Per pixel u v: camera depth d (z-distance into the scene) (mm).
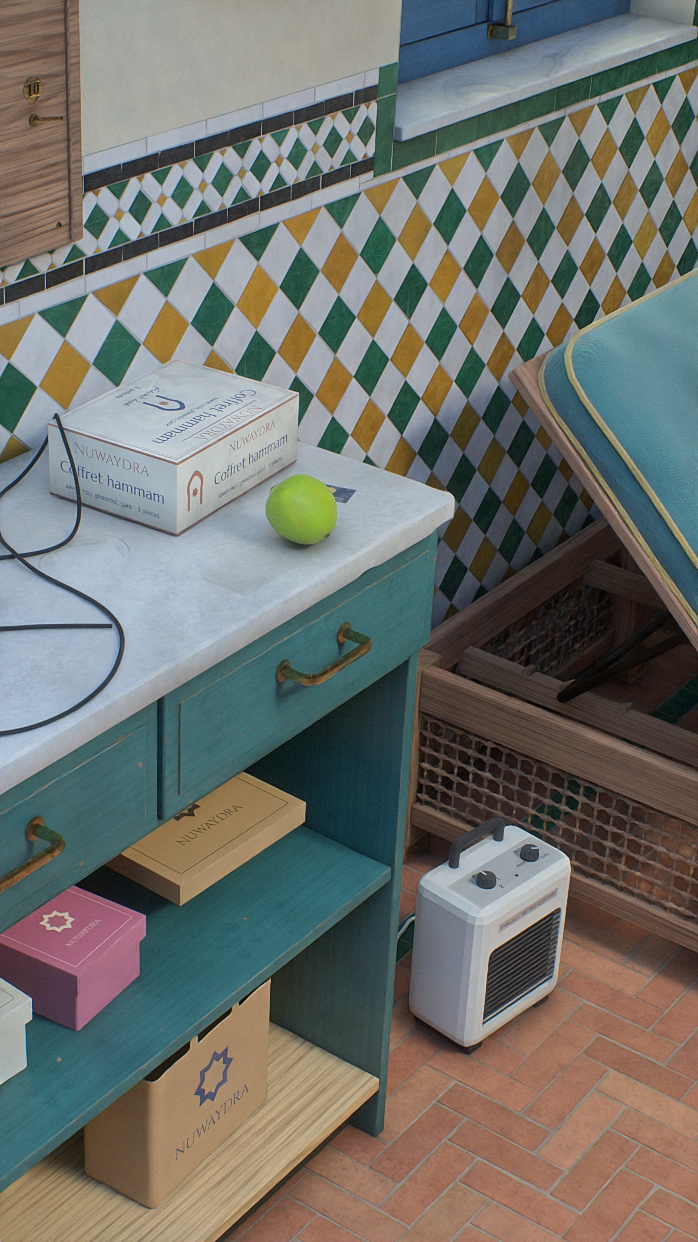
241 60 2261
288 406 2129
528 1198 2486
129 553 1979
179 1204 2318
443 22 2763
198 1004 2135
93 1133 2311
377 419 2744
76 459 2043
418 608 2160
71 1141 2397
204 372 2177
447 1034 2700
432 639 3000
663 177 3218
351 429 2698
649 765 2737
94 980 2078
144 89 2144
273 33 2292
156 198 2218
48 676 1770
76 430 2029
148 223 2220
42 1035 2081
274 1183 2371
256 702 1954
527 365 2632
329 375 2612
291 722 2025
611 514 2611
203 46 2200
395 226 2626
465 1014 2662
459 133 2680
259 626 1897
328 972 2500
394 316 2695
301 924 2262
